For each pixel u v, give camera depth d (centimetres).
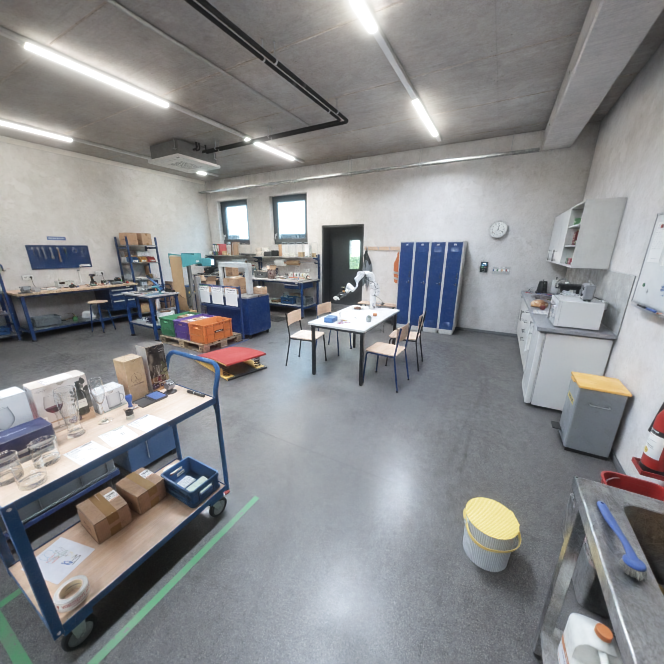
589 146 460.6
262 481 218.0
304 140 533.3
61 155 586.1
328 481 218.2
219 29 262.0
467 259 583.0
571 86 293.7
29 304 576.3
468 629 133.8
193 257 575.0
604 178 385.4
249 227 828.8
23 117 442.0
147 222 744.3
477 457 243.8
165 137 520.3
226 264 569.6
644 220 254.2
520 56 297.4
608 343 275.2
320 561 162.6
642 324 229.3
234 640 129.8
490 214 545.8
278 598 145.4
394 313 436.9
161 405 160.2
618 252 299.5
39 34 268.9
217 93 370.8
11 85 354.3
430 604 143.1
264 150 588.5
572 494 173.3
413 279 594.0
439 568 159.2
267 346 515.2
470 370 417.1
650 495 148.5
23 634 131.5
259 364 423.9
